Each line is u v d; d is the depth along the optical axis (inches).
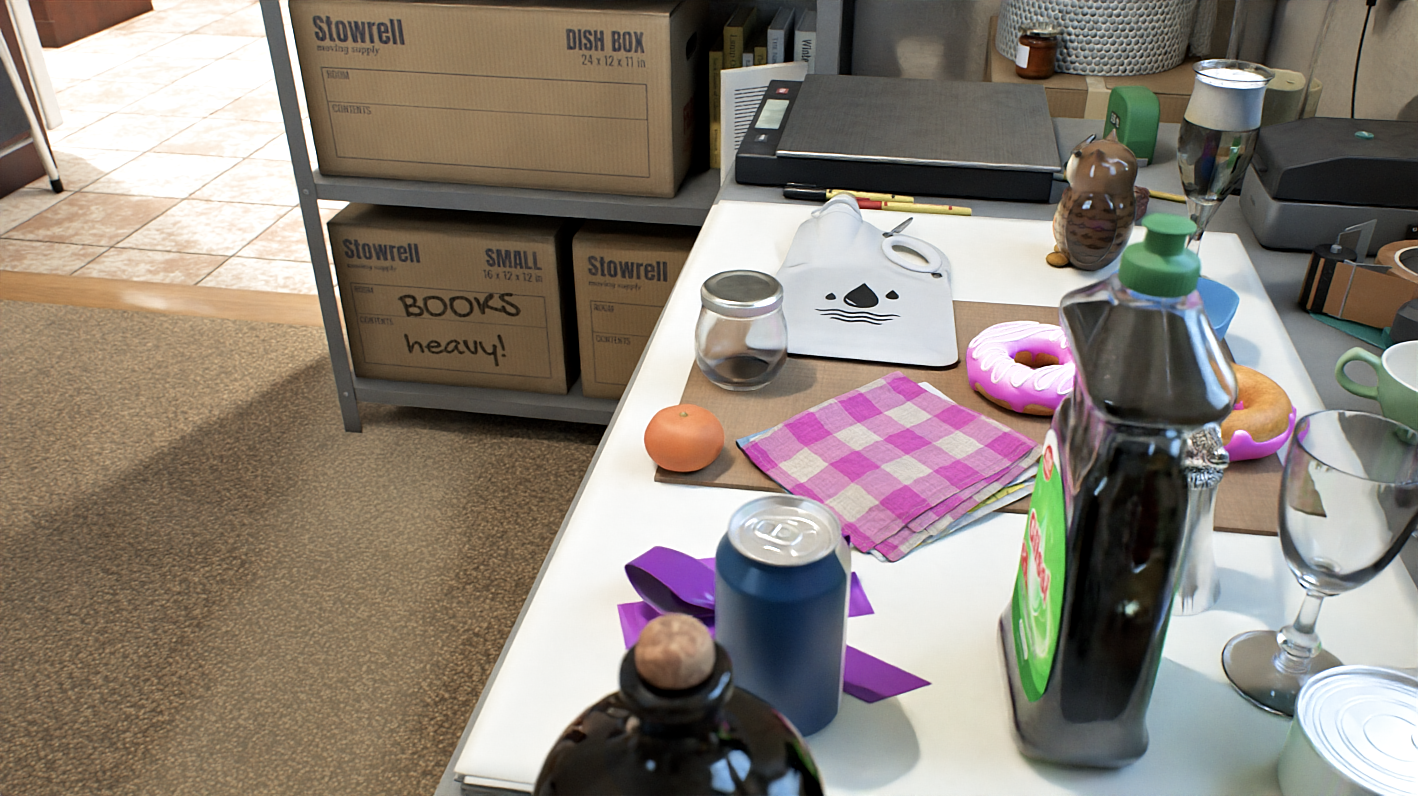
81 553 75.42
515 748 23.23
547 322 81.41
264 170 134.88
